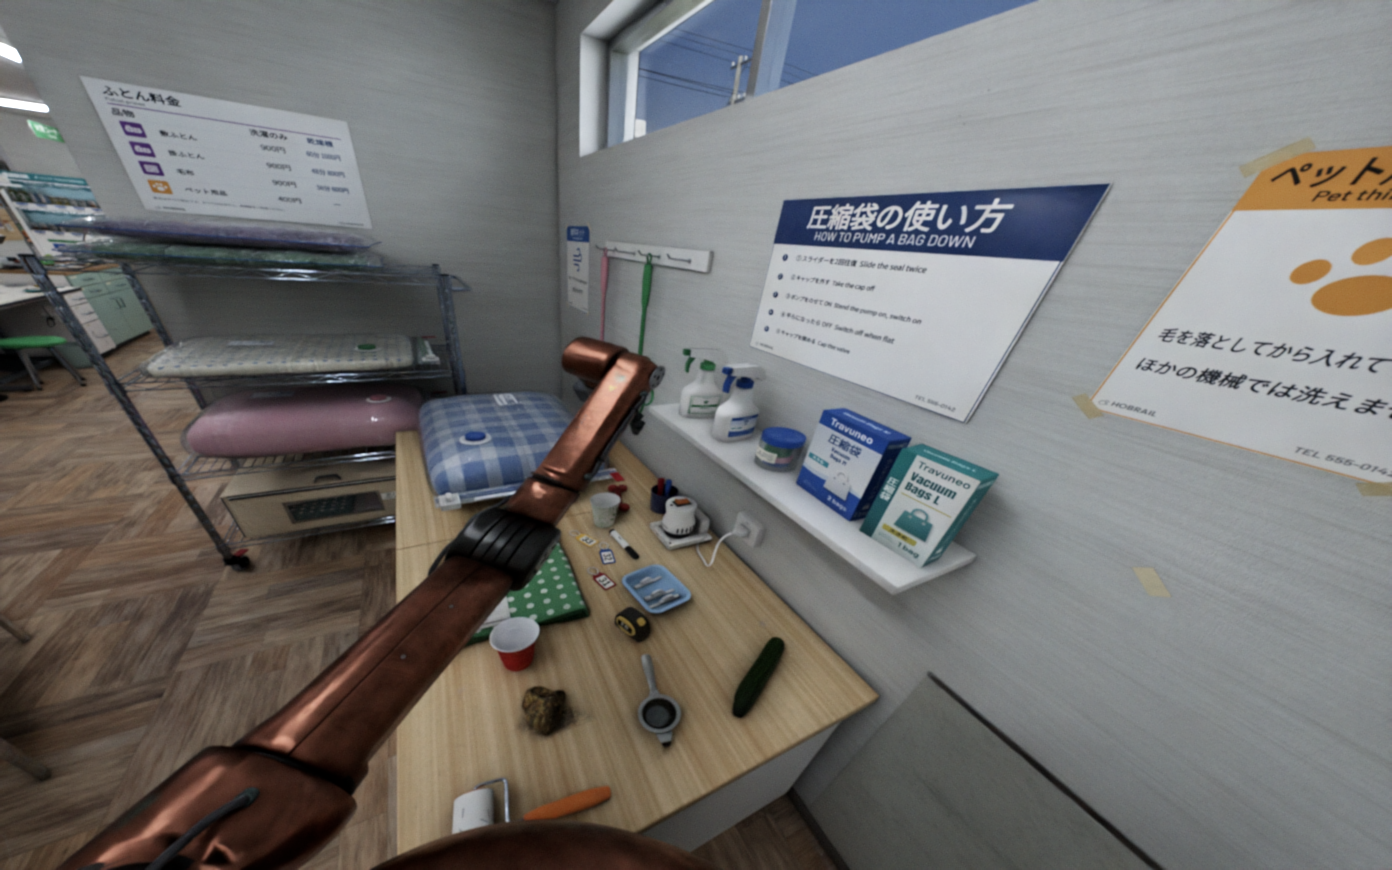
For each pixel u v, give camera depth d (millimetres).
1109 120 442
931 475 552
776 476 805
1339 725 388
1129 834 537
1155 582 474
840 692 825
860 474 649
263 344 1539
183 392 3339
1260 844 443
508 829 256
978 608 647
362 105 1519
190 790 262
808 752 942
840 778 987
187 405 3133
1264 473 398
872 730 878
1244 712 436
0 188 3718
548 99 1730
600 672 821
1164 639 477
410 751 671
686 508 1140
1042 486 549
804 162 771
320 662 1428
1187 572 452
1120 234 450
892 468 594
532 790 638
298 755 291
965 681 686
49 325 3493
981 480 507
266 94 1413
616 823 610
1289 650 404
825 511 707
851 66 665
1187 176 405
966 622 667
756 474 805
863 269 704
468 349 2137
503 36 1574
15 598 1550
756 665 833
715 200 1001
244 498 1607
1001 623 623
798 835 1111
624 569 1084
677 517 1145
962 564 624
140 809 253
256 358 1418
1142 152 427
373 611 1631
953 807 744
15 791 1057
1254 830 444
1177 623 466
